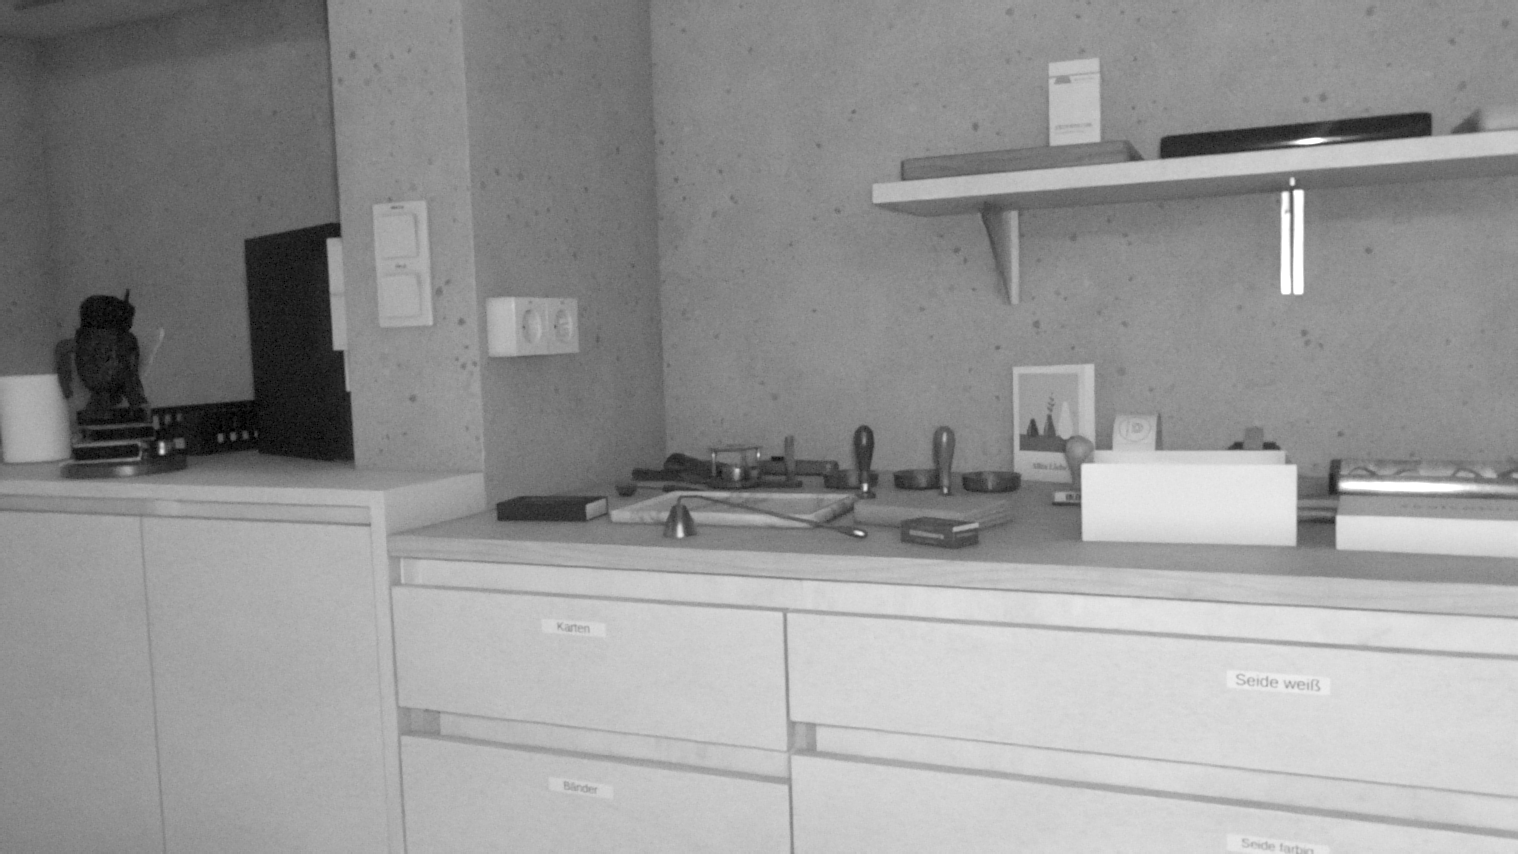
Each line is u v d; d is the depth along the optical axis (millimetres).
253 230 2210
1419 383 1483
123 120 2317
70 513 1522
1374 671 939
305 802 1399
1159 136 1578
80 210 2384
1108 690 1022
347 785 1371
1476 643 951
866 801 1119
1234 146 1344
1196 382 1586
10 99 2351
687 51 1835
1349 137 1296
